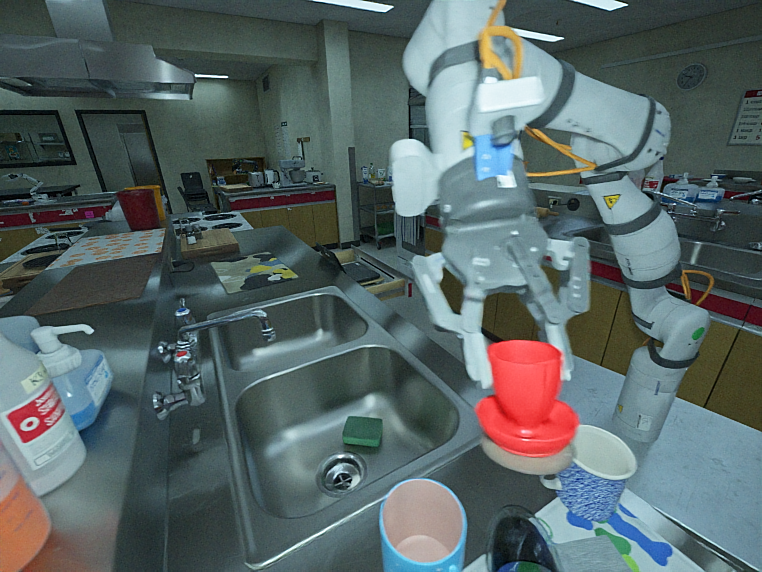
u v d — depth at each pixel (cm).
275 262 156.9
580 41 494.4
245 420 74.9
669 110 445.2
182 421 67.5
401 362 87.0
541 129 609.5
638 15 391.5
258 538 46.8
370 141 482.3
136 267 110.3
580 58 526.4
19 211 354.3
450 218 26.1
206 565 44.0
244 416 74.6
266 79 643.9
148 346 66.7
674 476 66.8
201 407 71.1
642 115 42.1
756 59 368.9
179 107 677.4
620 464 47.5
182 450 61.0
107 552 32.5
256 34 374.8
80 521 35.3
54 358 45.5
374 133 481.2
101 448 44.0
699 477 66.4
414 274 26.5
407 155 25.0
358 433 83.1
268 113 687.8
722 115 402.4
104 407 51.0
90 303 85.1
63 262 118.6
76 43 156.2
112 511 36.2
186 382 54.9
